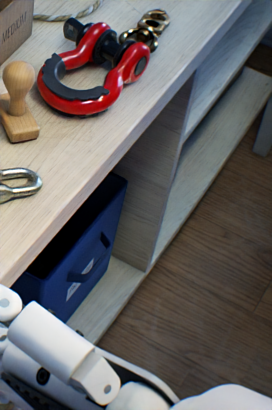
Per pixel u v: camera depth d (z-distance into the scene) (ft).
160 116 4.433
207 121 6.296
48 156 2.727
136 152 4.683
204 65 4.970
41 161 2.708
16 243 2.455
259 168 6.997
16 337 1.047
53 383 1.132
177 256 6.263
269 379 5.469
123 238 5.149
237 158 7.077
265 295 6.007
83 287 4.875
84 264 4.653
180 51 3.178
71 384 1.053
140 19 3.249
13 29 3.026
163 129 4.471
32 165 2.693
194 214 6.584
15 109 2.760
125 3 3.401
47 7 3.351
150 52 3.104
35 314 1.051
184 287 6.048
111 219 4.725
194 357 5.600
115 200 4.615
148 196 4.819
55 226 2.576
